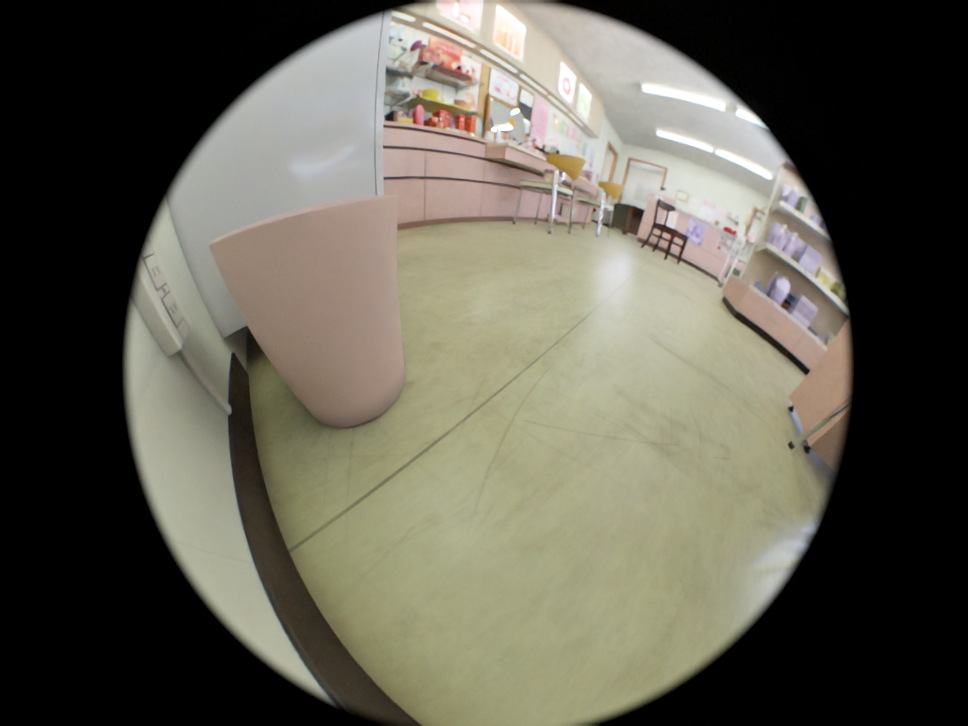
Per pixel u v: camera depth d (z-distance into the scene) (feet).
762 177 4.842
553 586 0.558
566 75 4.509
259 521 0.447
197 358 0.498
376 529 0.650
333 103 0.592
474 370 1.315
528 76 3.980
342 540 0.589
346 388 0.775
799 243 1.744
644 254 6.965
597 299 2.365
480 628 0.446
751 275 3.248
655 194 9.135
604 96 6.192
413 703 0.216
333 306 0.563
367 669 0.275
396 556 0.594
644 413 1.177
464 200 5.339
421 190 4.309
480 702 0.244
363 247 0.546
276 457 0.746
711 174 8.588
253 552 0.327
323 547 0.550
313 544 0.545
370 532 0.637
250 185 0.570
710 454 0.954
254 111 0.328
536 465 0.918
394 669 0.298
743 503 0.687
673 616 0.393
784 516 0.532
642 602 0.469
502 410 1.123
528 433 1.036
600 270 3.417
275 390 1.013
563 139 7.717
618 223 14.405
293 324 0.513
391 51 1.943
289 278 0.429
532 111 5.599
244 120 0.323
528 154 4.971
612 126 9.591
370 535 0.629
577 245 4.961
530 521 0.740
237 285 0.375
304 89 0.425
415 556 0.606
